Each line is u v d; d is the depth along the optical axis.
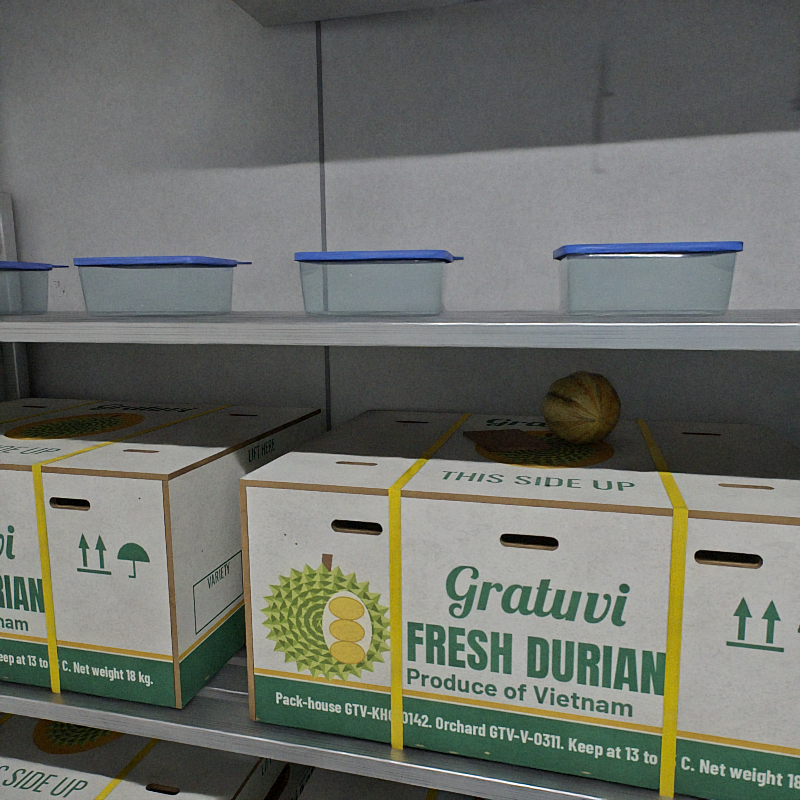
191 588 0.776
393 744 0.702
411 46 1.085
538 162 1.061
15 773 0.941
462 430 0.945
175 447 0.853
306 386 1.221
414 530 0.661
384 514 0.666
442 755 0.692
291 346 1.217
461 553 0.652
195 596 0.785
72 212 1.291
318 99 1.135
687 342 0.552
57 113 1.267
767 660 0.593
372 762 0.689
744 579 0.588
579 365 1.092
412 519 0.659
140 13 1.195
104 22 1.215
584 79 1.027
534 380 1.114
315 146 1.150
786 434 1.029
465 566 0.652
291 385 1.228
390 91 1.104
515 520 0.633
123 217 1.265
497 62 1.055
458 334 0.600
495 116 1.068
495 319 0.666
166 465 0.762
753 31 0.962
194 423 1.015
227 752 0.976
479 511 0.640
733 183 0.996
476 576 0.651
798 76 0.956
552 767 0.660
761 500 0.616
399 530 0.664
